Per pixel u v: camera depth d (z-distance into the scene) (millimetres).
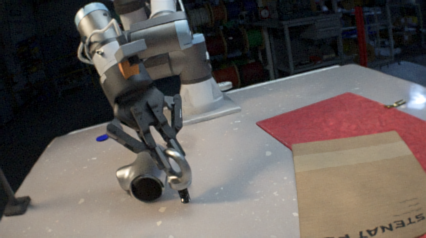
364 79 793
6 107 5187
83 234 388
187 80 756
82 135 835
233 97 881
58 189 536
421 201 277
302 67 3351
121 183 472
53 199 499
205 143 618
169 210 420
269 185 429
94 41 417
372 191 337
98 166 610
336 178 390
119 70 398
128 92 403
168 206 430
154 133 732
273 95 823
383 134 465
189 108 766
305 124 591
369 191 339
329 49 3520
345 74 877
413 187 310
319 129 556
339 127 543
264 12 3157
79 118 4347
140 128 397
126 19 657
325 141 499
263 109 735
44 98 5940
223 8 3197
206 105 757
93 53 421
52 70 6429
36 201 498
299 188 398
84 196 496
